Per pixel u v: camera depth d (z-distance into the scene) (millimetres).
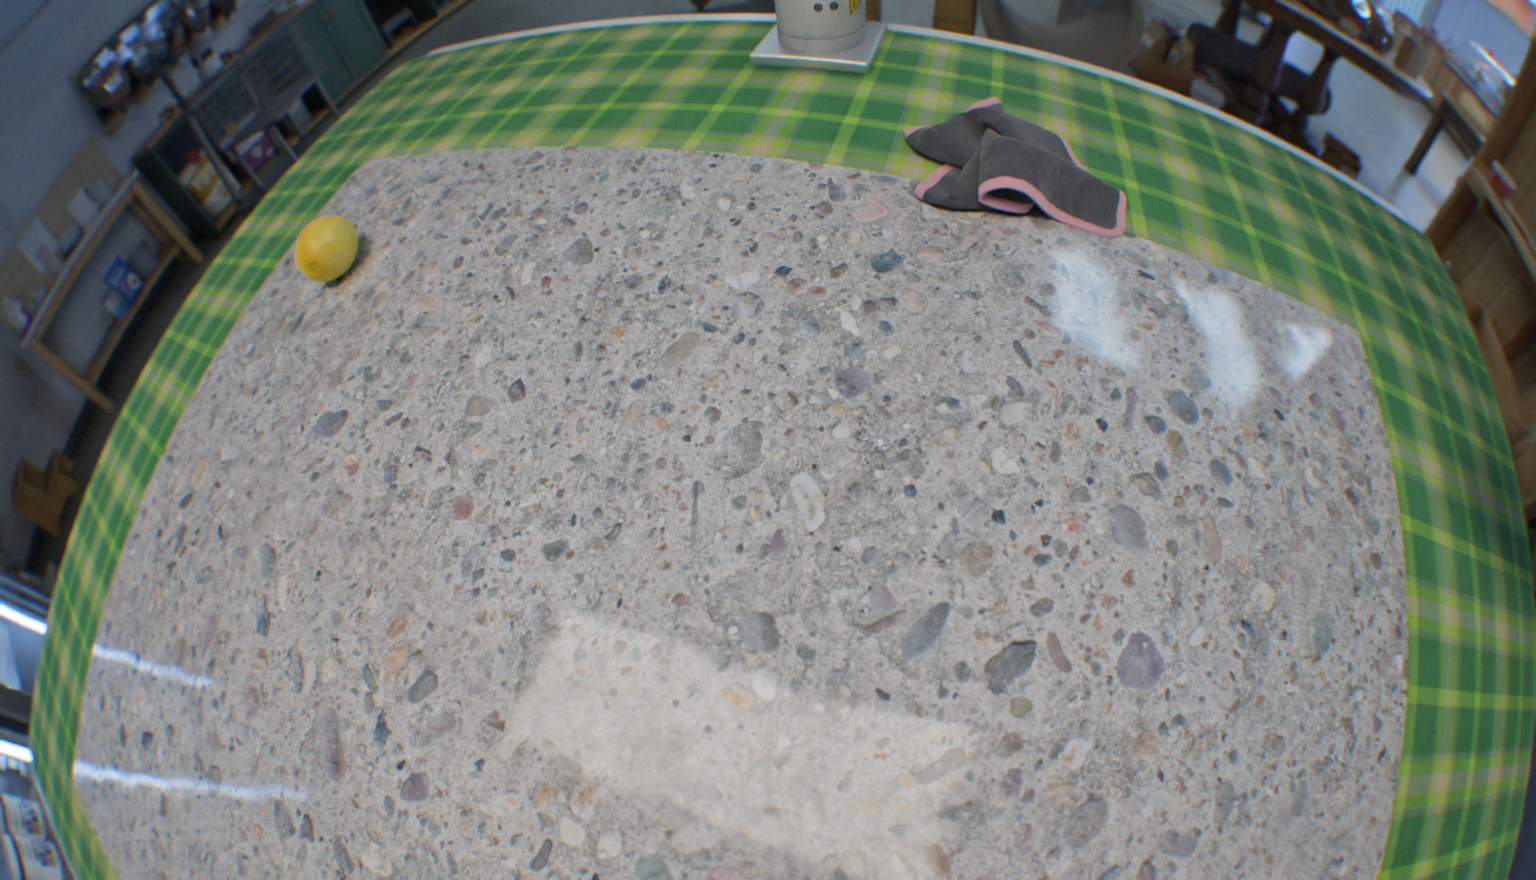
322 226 363
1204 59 1775
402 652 254
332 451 321
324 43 2376
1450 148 2046
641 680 242
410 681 247
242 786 215
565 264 370
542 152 448
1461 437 227
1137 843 179
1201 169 377
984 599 243
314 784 219
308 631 262
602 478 290
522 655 251
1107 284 320
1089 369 292
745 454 289
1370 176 1649
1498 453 209
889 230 354
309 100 2625
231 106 2229
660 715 234
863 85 450
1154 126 409
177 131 1895
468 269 383
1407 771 144
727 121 436
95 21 855
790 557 262
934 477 273
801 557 262
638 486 286
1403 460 234
